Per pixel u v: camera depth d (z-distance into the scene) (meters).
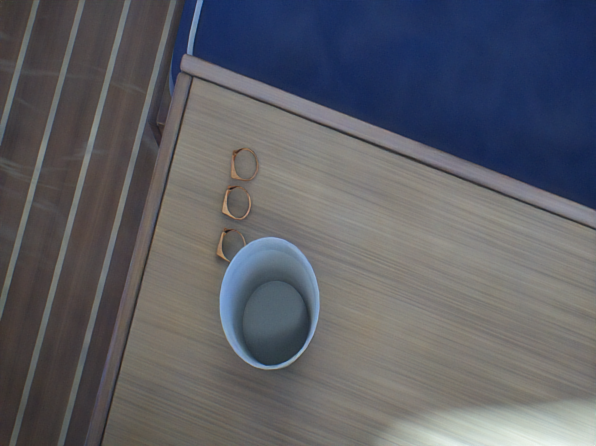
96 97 1.996
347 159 1.243
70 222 1.967
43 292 1.952
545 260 1.228
